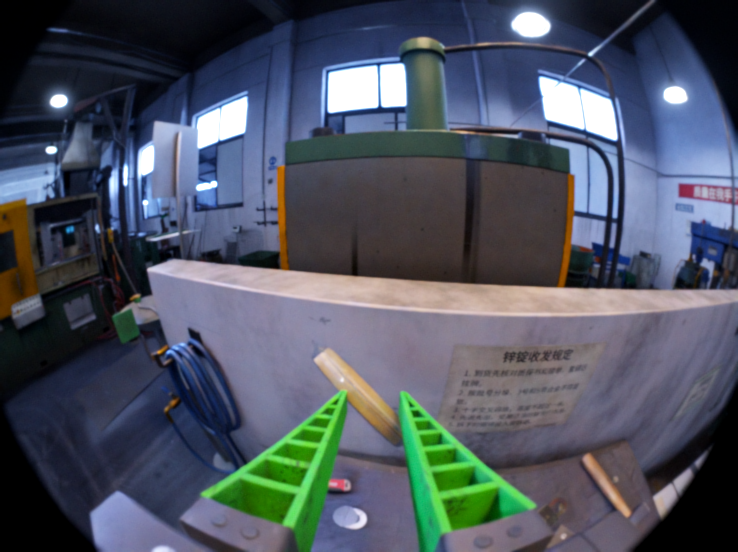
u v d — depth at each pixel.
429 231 0.469
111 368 1.249
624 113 2.096
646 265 2.214
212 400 0.440
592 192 2.985
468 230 0.448
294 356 0.399
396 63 3.355
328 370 0.168
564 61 2.276
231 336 0.437
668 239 1.978
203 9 2.291
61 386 0.665
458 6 2.539
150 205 5.956
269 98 3.708
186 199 5.152
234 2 2.459
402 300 0.345
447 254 0.470
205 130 4.698
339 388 0.154
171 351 0.405
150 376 1.371
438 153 0.431
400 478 0.351
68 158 2.140
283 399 0.446
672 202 1.752
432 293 0.369
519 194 0.402
